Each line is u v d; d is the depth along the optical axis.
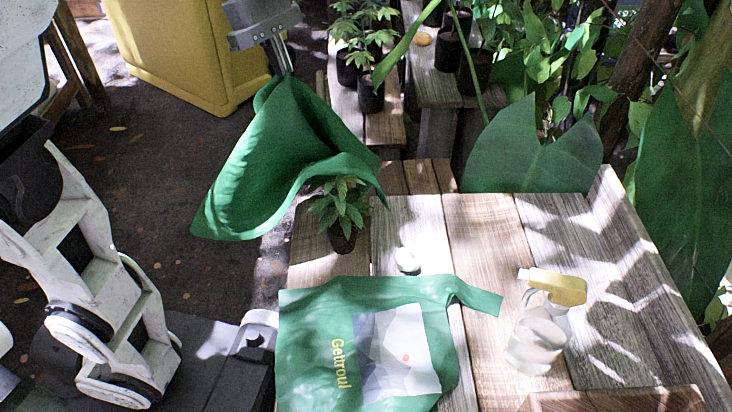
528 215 0.983
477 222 0.969
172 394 1.323
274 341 1.407
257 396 1.304
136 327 1.109
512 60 1.511
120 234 1.936
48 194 0.764
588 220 0.976
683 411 0.648
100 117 2.466
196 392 1.328
